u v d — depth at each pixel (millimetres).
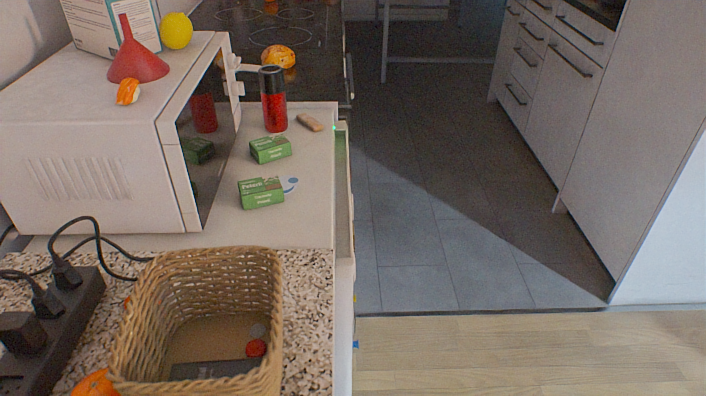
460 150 2640
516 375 1488
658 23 1435
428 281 1819
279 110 1032
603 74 1743
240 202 856
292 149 1013
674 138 1374
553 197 2278
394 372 1494
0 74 756
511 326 1645
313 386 537
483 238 2028
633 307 1716
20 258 704
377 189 2323
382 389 1446
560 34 2138
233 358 560
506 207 2210
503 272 1861
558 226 2098
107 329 599
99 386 481
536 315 1685
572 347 1575
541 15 2307
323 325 608
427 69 3656
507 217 2148
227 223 806
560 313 1693
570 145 2038
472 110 3063
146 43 826
